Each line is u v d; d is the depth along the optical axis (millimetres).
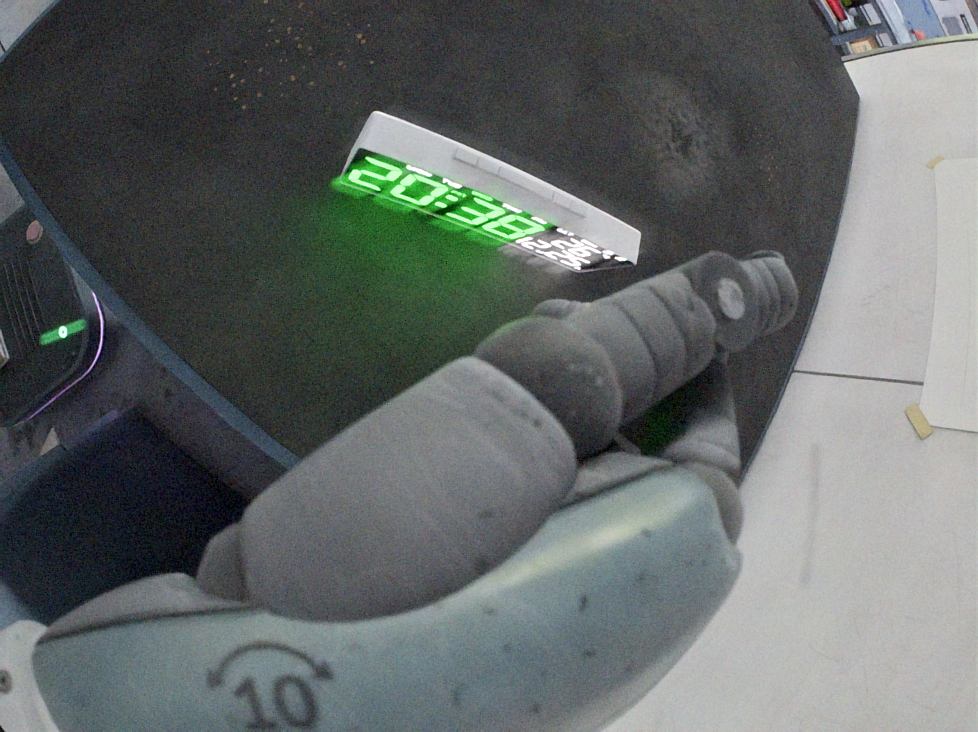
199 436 932
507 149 328
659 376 64
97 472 505
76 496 408
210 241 239
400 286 299
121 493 528
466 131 312
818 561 363
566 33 347
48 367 567
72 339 595
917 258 462
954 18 2212
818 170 584
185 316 235
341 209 277
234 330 251
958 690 140
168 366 234
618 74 376
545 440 51
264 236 255
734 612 396
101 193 198
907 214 512
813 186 570
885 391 415
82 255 198
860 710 215
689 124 423
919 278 445
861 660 253
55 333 573
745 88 480
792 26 582
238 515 867
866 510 354
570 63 350
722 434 68
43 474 365
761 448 516
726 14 469
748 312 72
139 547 461
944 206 447
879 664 234
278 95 248
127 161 204
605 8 367
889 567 293
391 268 295
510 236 319
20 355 526
